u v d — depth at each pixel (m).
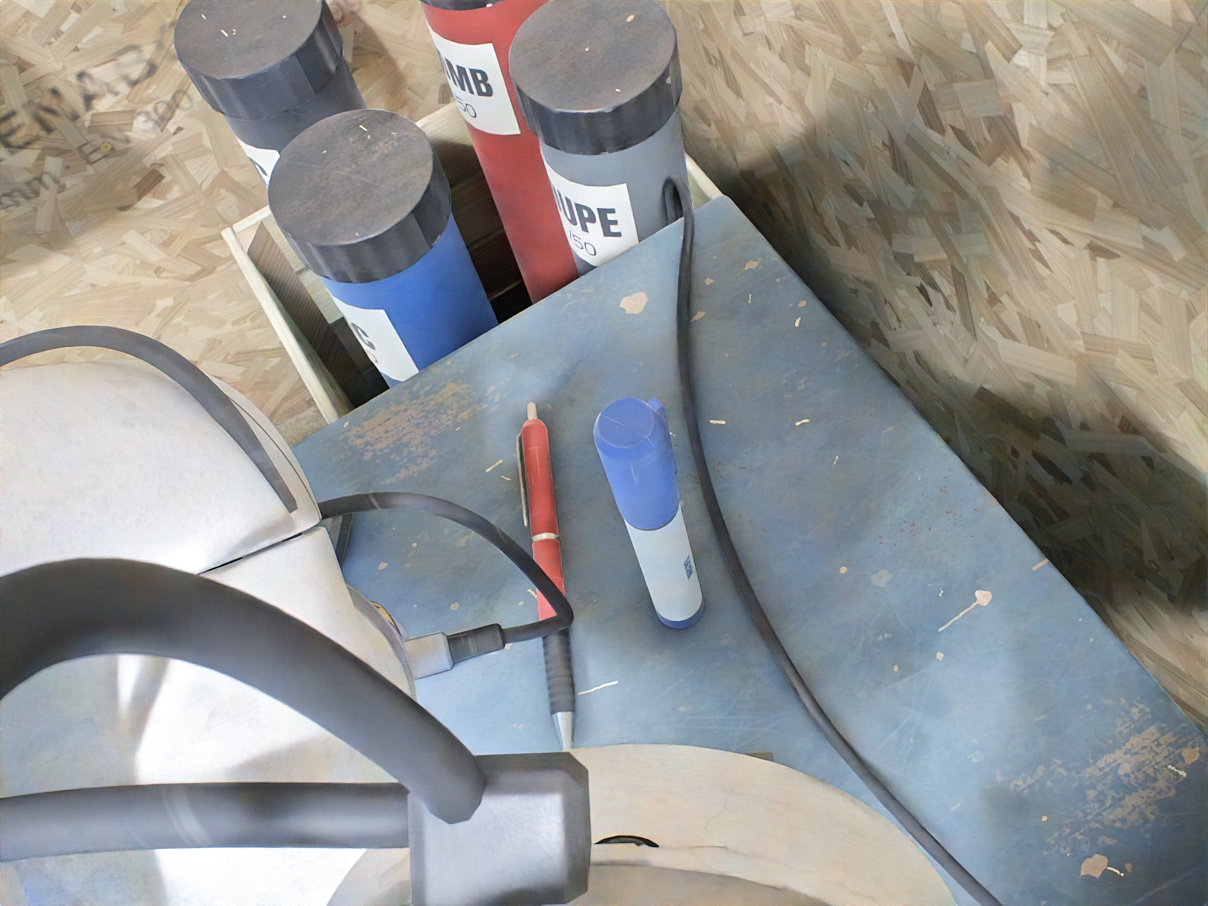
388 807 0.082
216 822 0.082
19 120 0.799
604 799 0.121
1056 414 0.620
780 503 0.432
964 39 0.511
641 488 0.315
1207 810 0.364
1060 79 0.468
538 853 0.079
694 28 0.774
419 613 0.435
